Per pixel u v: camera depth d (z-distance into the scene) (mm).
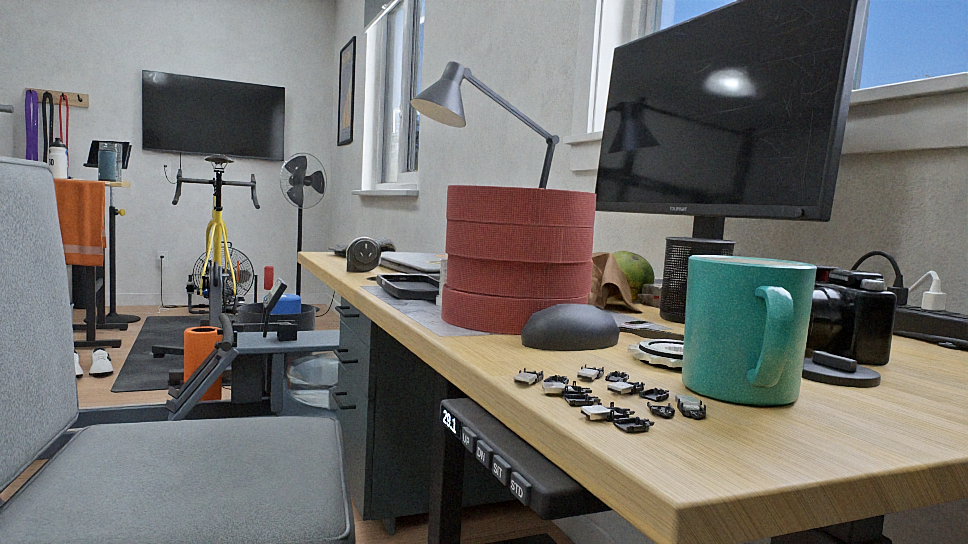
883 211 936
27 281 908
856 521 537
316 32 5026
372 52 4056
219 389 2512
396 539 1648
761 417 407
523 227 615
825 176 789
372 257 1094
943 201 861
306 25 4992
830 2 803
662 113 1102
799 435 377
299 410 2166
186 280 4865
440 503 1450
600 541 1569
